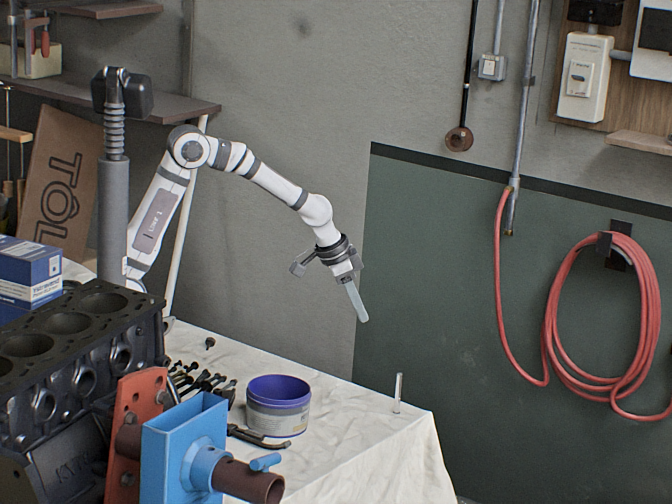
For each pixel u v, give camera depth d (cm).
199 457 191.0
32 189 416.8
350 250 251.2
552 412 373.9
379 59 378.0
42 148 418.9
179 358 287.5
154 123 431.2
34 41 414.2
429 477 268.4
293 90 397.3
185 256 437.5
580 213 354.6
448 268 381.7
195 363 281.6
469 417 390.0
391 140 382.2
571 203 355.3
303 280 412.4
